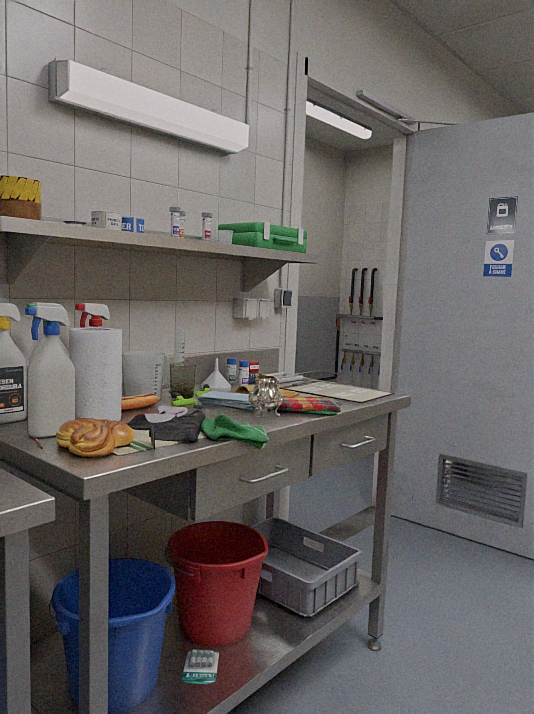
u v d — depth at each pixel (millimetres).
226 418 1261
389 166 5126
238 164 1960
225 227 1849
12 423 1278
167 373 1789
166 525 1879
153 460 1049
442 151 2768
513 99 3812
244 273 2032
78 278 1542
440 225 2798
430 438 2903
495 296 2650
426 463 2926
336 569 1737
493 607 2211
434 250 2826
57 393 1176
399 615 2131
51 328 1166
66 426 1103
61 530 1582
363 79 2491
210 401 1580
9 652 901
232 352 2006
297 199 2217
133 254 1669
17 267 1352
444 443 2857
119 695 1256
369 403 1671
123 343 1675
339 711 1631
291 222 2204
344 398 1718
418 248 2879
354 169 5373
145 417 1308
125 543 1757
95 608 1018
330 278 5418
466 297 2738
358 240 5391
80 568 1022
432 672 1816
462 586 2363
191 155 1798
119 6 1551
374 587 1855
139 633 1238
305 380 2055
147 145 1668
